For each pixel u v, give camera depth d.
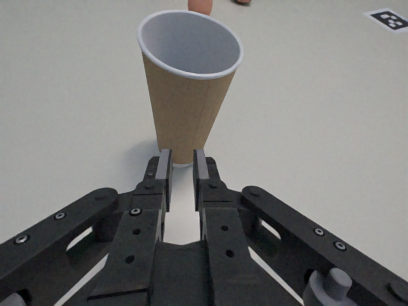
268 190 0.235
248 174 0.241
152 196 0.087
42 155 0.212
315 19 0.485
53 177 0.203
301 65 0.383
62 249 0.071
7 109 0.233
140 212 0.072
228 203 0.086
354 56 0.425
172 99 0.137
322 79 0.370
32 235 0.069
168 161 0.116
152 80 0.136
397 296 0.059
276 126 0.292
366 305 0.062
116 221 0.087
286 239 0.078
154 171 0.114
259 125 0.288
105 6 0.369
